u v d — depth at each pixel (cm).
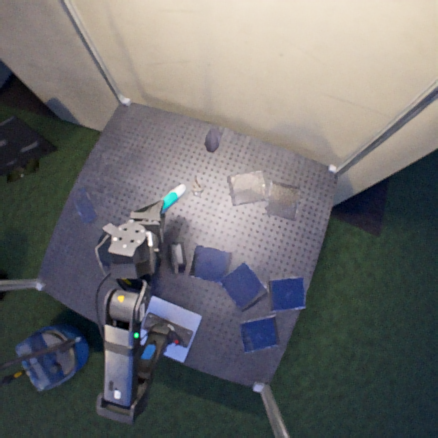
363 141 78.2
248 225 87.0
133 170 91.1
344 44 46.0
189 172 90.9
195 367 76.5
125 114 96.6
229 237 86.1
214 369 76.4
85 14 58.9
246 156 92.5
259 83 73.7
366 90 56.4
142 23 60.4
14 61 97.6
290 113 82.7
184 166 91.4
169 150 93.1
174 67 79.4
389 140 70.3
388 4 30.7
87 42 59.4
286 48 55.3
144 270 37.7
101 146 93.4
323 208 88.6
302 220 87.6
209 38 60.9
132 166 91.8
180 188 60.4
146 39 67.7
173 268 83.7
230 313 80.7
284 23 47.5
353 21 38.8
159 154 92.5
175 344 77.3
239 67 69.5
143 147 93.1
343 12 37.9
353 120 70.8
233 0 45.4
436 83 34.0
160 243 50.1
